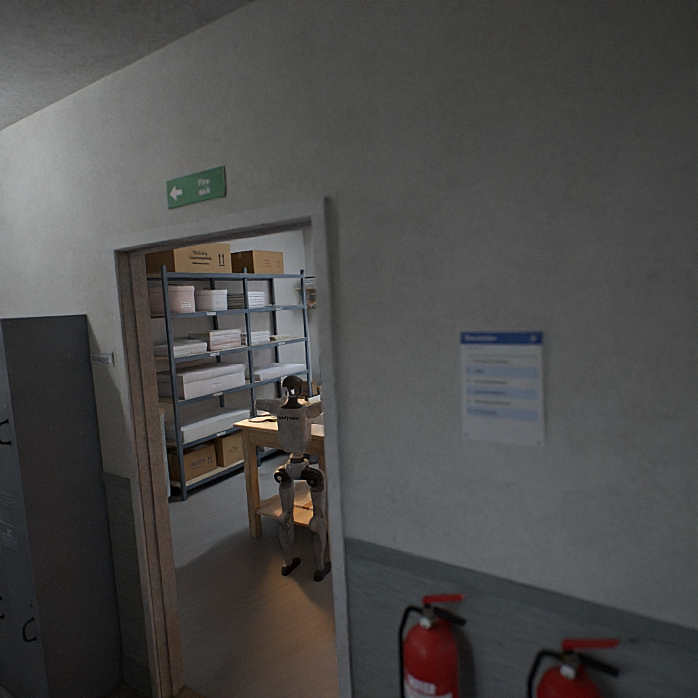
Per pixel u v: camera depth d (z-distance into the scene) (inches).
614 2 38.90
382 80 50.41
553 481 45.86
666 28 37.32
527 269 44.88
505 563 49.37
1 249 100.01
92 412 86.80
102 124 76.81
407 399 53.22
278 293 251.20
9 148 93.41
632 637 43.73
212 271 188.36
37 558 79.44
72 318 83.62
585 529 44.81
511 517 48.47
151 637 85.65
